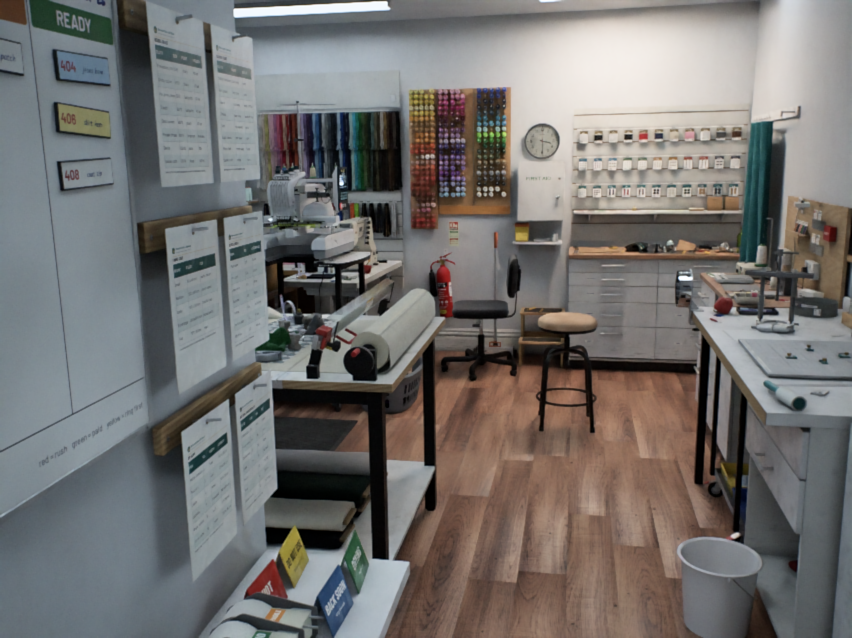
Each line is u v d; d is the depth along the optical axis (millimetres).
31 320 838
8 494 811
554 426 4932
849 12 3937
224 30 1215
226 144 1229
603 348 6120
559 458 4417
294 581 1396
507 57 6308
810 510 2371
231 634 1091
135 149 1067
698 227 6274
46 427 865
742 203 6179
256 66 6700
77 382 917
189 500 1136
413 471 3679
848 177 3878
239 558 1434
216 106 1193
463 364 6417
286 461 3516
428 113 6423
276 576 1346
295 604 1169
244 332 1311
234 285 1269
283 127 6677
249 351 1333
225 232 1232
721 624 2738
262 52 6667
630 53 6133
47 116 856
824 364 2783
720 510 3756
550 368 6256
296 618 1143
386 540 2786
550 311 6433
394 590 1378
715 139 6137
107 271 970
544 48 6243
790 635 2627
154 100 1020
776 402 2428
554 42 6220
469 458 4437
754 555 2819
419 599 3044
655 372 6097
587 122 6274
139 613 1105
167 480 1171
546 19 6198
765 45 5681
